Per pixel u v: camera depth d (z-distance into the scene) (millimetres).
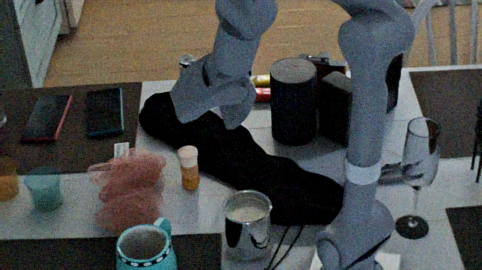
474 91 1655
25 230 1388
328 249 1149
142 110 1610
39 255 1335
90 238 1363
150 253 1282
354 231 1142
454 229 1338
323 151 1526
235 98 1247
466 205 1387
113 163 1413
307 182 1407
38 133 1591
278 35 3319
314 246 1329
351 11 986
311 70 1482
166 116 1579
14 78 2757
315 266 1276
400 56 1558
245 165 1474
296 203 1360
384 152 1514
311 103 1496
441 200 1400
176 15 3494
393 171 1469
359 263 1173
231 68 1205
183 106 1258
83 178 1494
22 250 1346
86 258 1326
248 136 1538
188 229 1374
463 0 3484
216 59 1210
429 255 1298
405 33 948
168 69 3152
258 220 1255
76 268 1308
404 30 946
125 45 3314
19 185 1486
